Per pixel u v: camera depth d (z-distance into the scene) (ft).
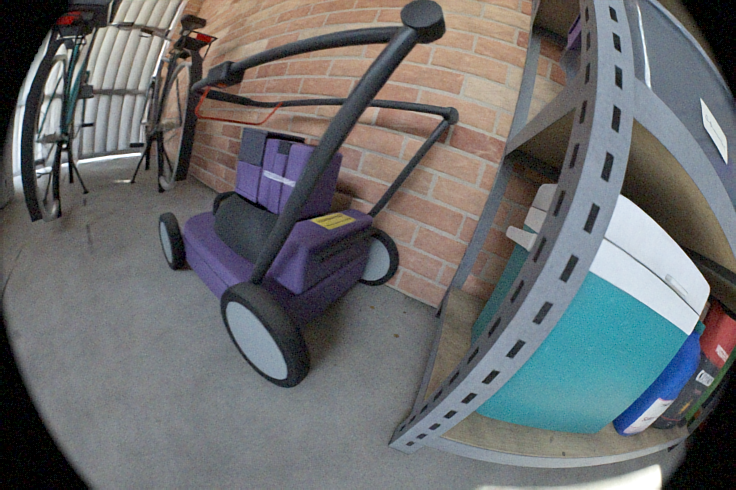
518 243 1.047
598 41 0.185
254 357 0.919
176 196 2.540
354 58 1.847
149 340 0.730
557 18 0.782
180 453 0.333
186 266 1.449
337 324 1.558
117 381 0.378
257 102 1.878
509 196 1.619
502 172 1.586
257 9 2.139
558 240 0.362
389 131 1.911
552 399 0.570
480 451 0.569
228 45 2.554
